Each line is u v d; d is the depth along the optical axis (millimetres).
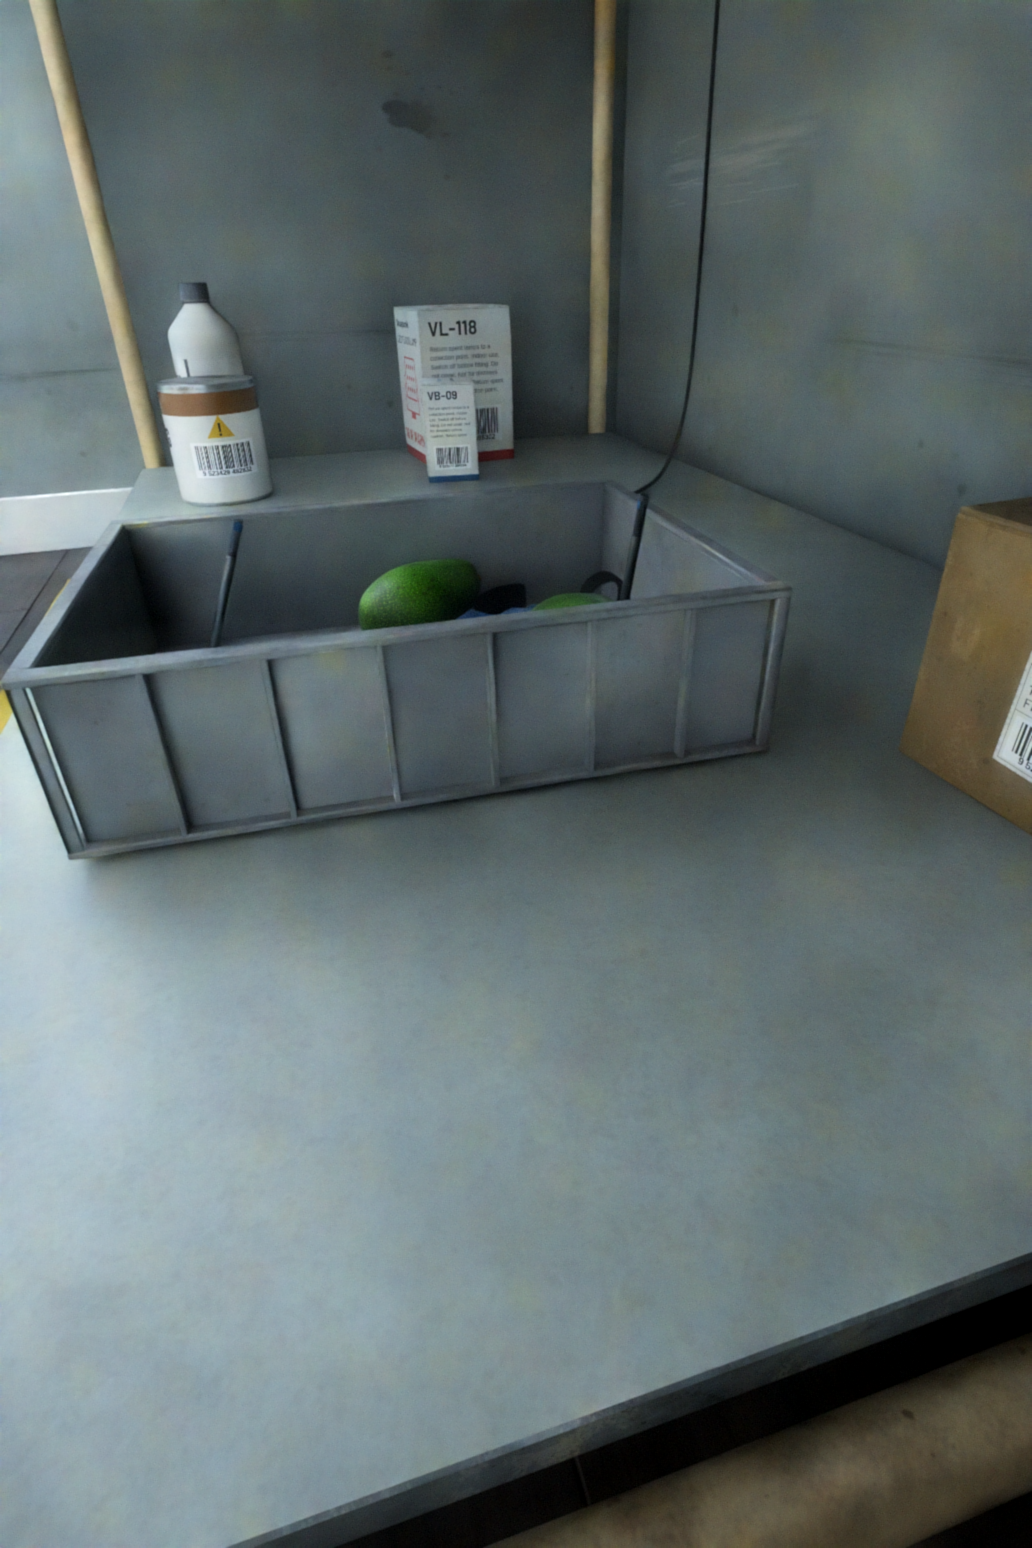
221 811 380
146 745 355
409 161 1147
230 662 339
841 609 623
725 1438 282
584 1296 211
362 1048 280
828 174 811
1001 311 650
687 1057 274
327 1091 266
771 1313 206
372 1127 254
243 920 338
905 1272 214
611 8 1063
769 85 874
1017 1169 237
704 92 992
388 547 575
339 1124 256
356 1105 261
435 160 1154
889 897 340
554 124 1173
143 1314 210
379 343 1247
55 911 346
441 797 397
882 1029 282
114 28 1000
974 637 380
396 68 1093
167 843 373
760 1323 204
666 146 1097
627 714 409
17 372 1140
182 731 356
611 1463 277
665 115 1086
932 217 699
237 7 1021
